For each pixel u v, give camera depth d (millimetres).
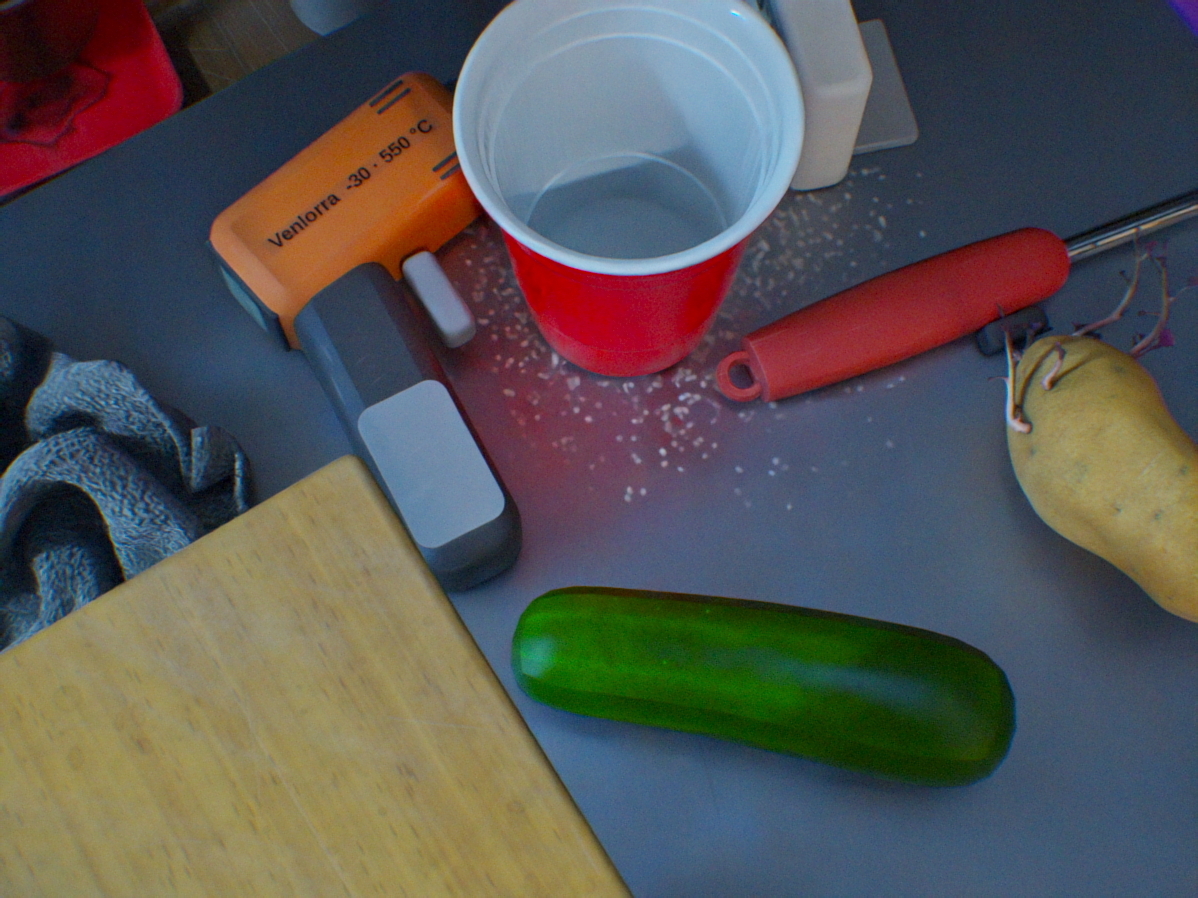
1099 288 601
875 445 582
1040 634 560
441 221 585
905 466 580
